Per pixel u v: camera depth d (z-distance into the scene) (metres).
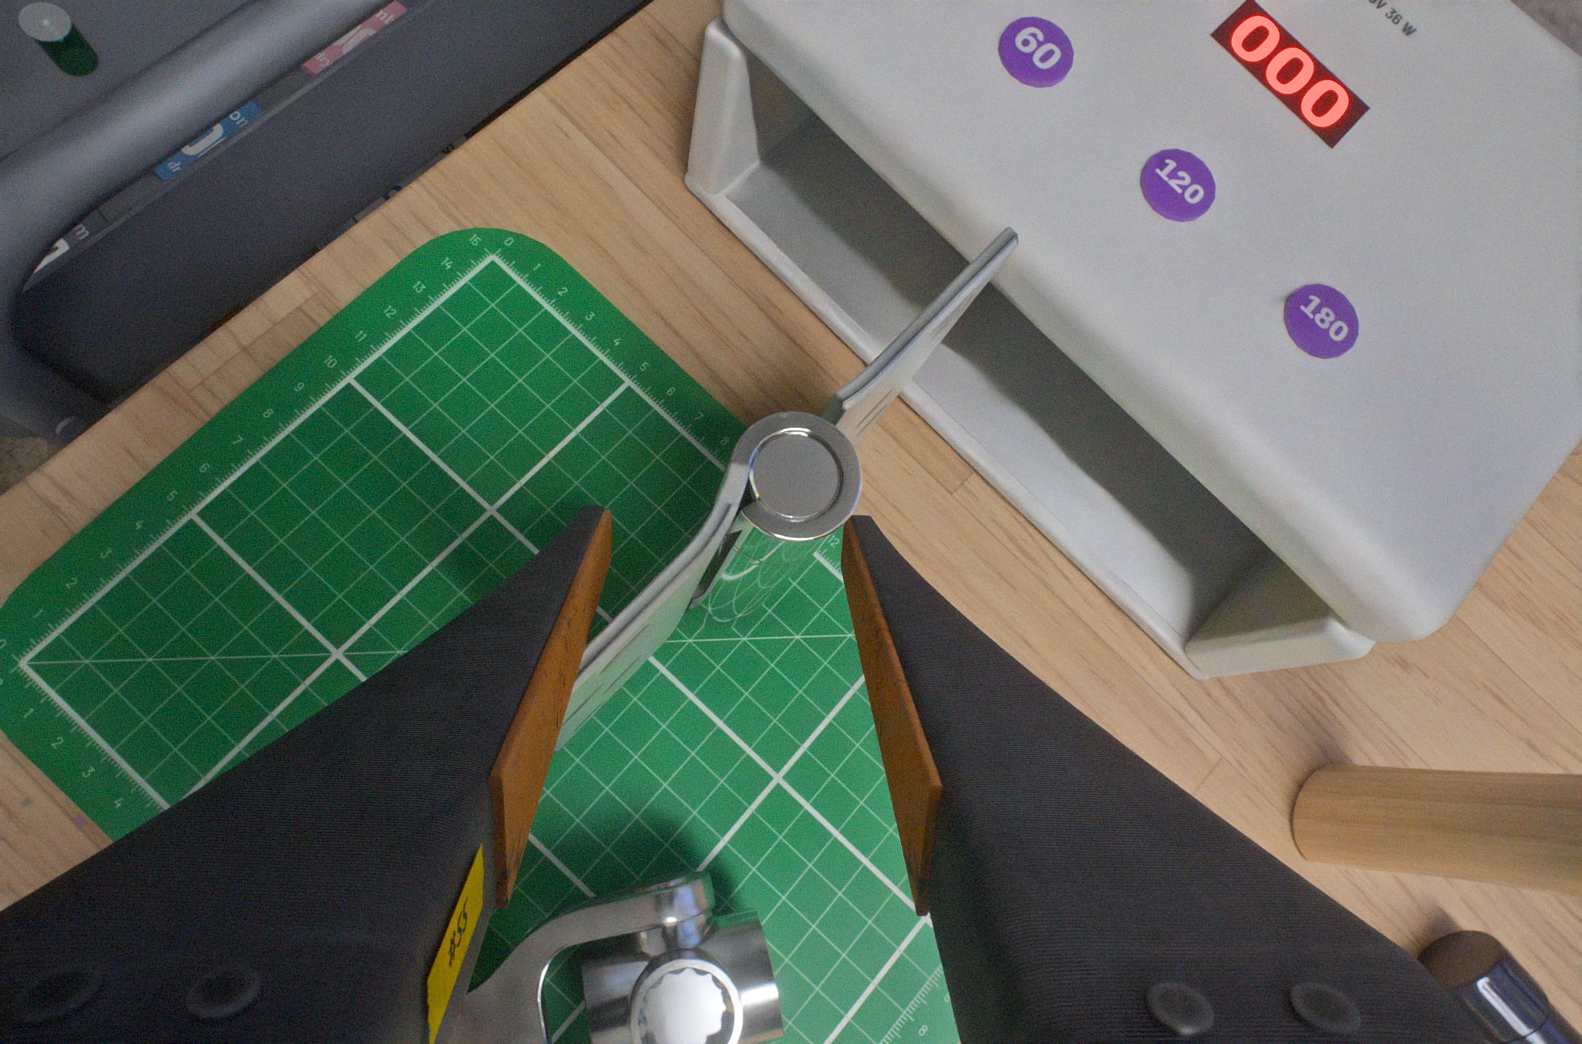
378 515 0.256
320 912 0.074
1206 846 0.087
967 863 0.085
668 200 0.290
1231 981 0.072
